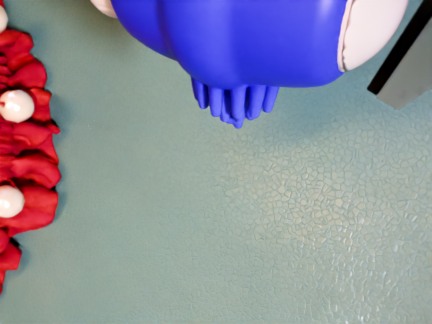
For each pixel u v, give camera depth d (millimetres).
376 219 114
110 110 137
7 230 146
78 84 140
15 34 134
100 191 138
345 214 116
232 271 125
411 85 60
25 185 139
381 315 113
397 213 112
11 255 140
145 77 133
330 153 117
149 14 51
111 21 137
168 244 131
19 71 133
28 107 120
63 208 142
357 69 115
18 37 139
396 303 112
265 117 122
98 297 137
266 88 61
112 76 137
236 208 125
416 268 111
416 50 54
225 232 125
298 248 119
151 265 132
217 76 52
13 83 130
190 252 129
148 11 51
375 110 114
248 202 124
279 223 121
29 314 145
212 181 127
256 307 123
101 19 138
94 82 139
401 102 64
